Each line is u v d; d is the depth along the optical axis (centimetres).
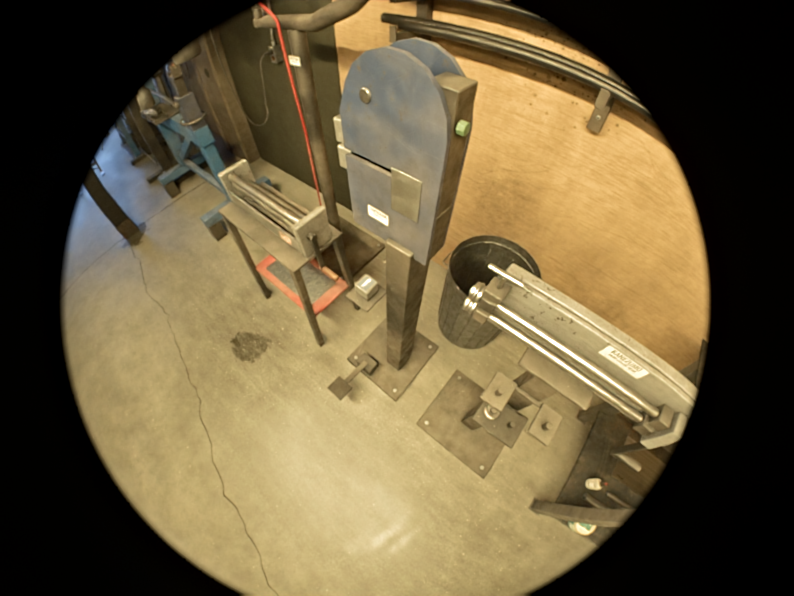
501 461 140.3
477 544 121.0
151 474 134.5
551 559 114.1
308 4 119.4
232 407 155.5
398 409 155.0
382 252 212.9
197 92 270.4
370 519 127.9
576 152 97.9
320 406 156.2
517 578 110.9
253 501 131.1
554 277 145.0
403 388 158.0
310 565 116.9
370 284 95.5
